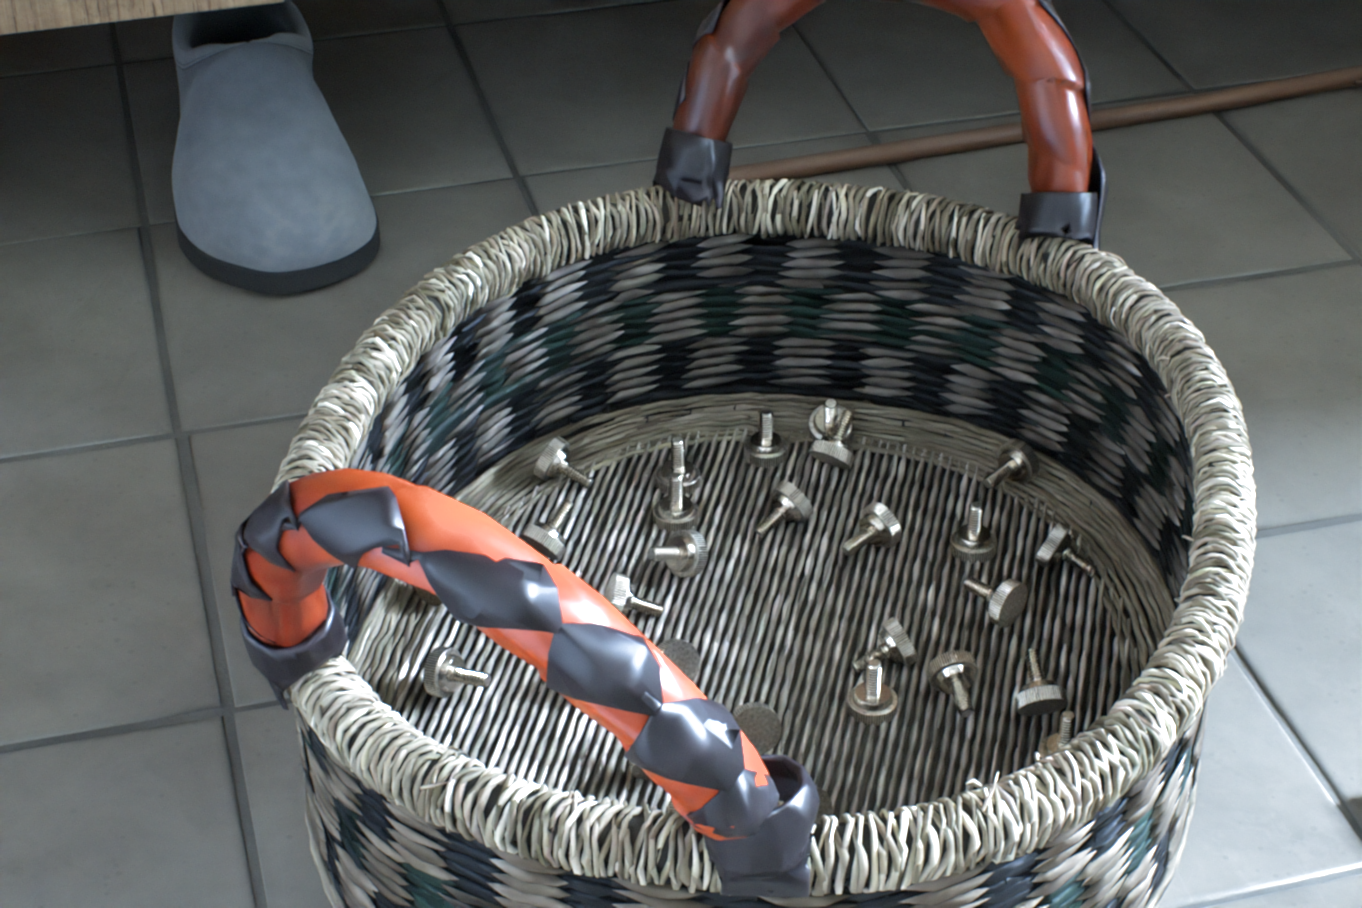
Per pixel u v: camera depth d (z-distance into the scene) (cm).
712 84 103.6
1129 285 98.5
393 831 78.4
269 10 139.0
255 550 71.3
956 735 93.5
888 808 90.3
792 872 72.0
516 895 76.3
